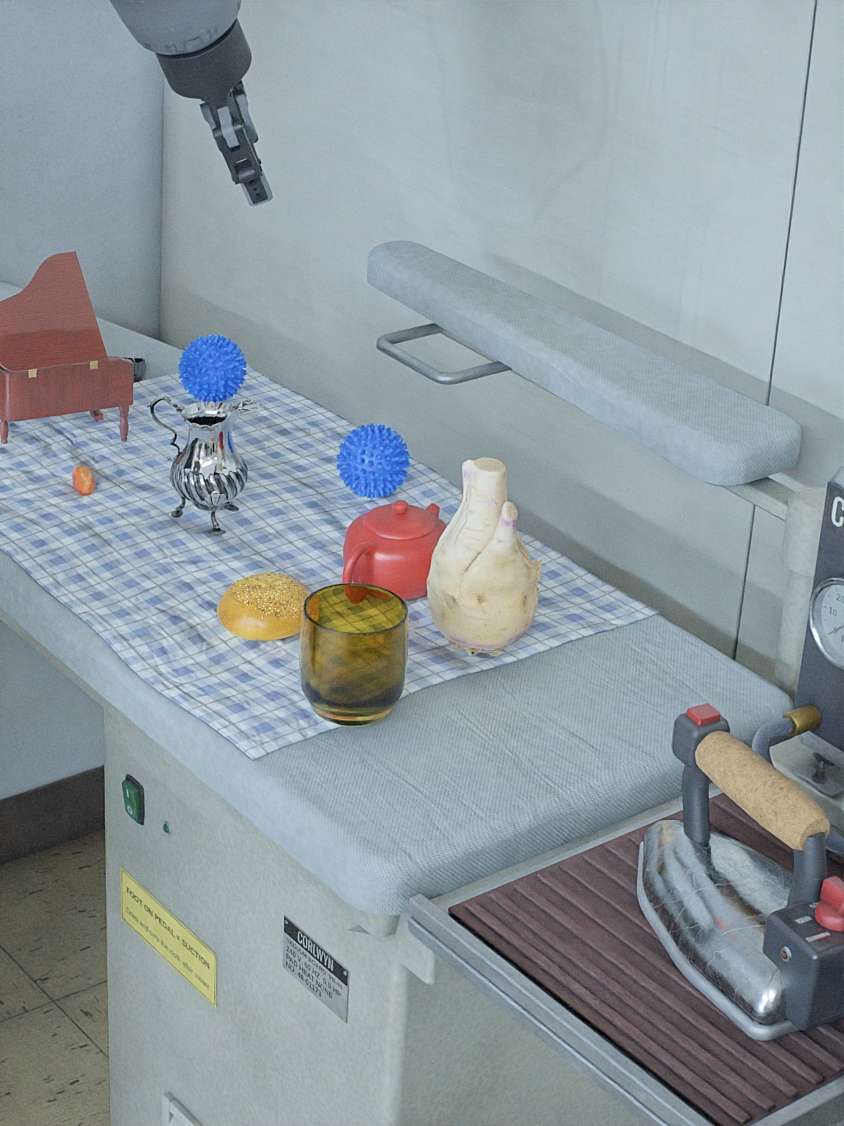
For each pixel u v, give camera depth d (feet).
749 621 7.267
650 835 5.400
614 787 5.684
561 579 6.529
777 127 6.655
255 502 6.844
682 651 6.225
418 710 5.898
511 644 6.200
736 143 6.801
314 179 8.530
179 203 9.304
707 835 5.257
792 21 6.503
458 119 7.790
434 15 7.753
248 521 6.737
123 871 6.780
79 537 6.599
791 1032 4.923
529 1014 5.000
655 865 5.270
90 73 8.968
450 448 8.276
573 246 7.490
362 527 6.360
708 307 7.069
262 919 6.195
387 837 5.406
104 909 10.048
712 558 7.332
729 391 6.572
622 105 7.145
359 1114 6.046
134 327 9.586
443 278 7.206
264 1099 6.446
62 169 9.068
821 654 5.634
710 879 5.137
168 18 6.252
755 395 7.002
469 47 7.651
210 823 6.291
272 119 8.649
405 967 5.735
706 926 5.045
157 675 5.967
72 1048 9.232
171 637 6.141
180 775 6.358
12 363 6.884
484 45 7.589
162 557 6.522
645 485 7.500
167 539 6.616
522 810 5.541
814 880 4.901
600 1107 6.492
